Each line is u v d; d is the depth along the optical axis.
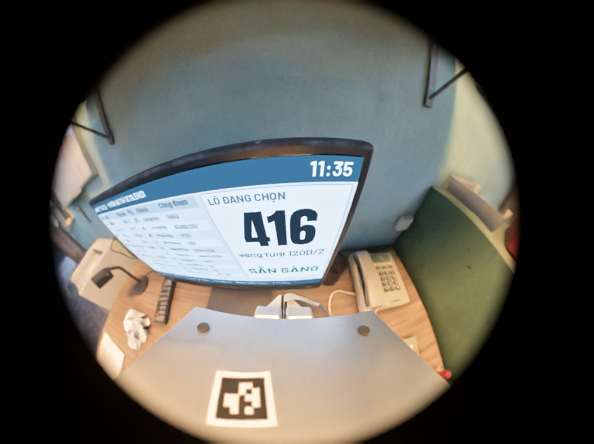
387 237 0.444
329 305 0.322
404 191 0.294
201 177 0.097
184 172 0.092
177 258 0.198
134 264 0.420
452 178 0.217
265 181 0.104
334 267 0.417
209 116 0.177
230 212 0.126
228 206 0.120
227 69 0.125
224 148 0.086
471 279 0.121
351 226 0.389
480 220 0.133
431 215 0.276
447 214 0.217
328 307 0.320
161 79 0.104
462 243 0.165
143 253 0.198
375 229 0.405
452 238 0.199
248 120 0.192
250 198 0.115
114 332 0.158
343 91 0.154
